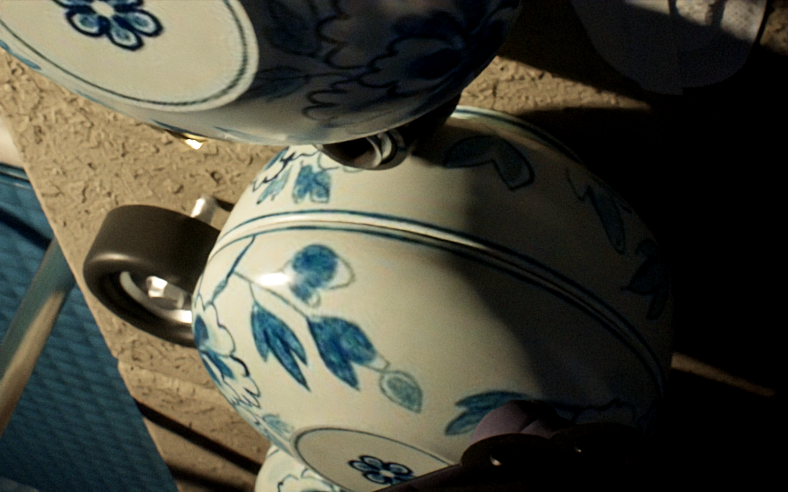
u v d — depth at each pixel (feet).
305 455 1.262
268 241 1.183
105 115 1.592
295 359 1.166
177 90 0.845
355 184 1.175
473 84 1.310
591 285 1.132
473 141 1.189
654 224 1.385
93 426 3.542
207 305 1.236
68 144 1.678
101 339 3.029
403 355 1.113
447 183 1.154
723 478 1.799
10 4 0.837
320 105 0.841
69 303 2.931
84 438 3.654
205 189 1.645
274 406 1.221
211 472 2.468
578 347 1.106
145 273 1.515
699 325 1.507
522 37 1.233
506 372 1.101
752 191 1.287
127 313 1.632
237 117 0.864
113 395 3.293
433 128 1.136
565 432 0.523
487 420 0.549
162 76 0.839
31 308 2.292
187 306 1.616
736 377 1.571
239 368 1.228
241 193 1.622
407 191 1.154
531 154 1.189
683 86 1.202
